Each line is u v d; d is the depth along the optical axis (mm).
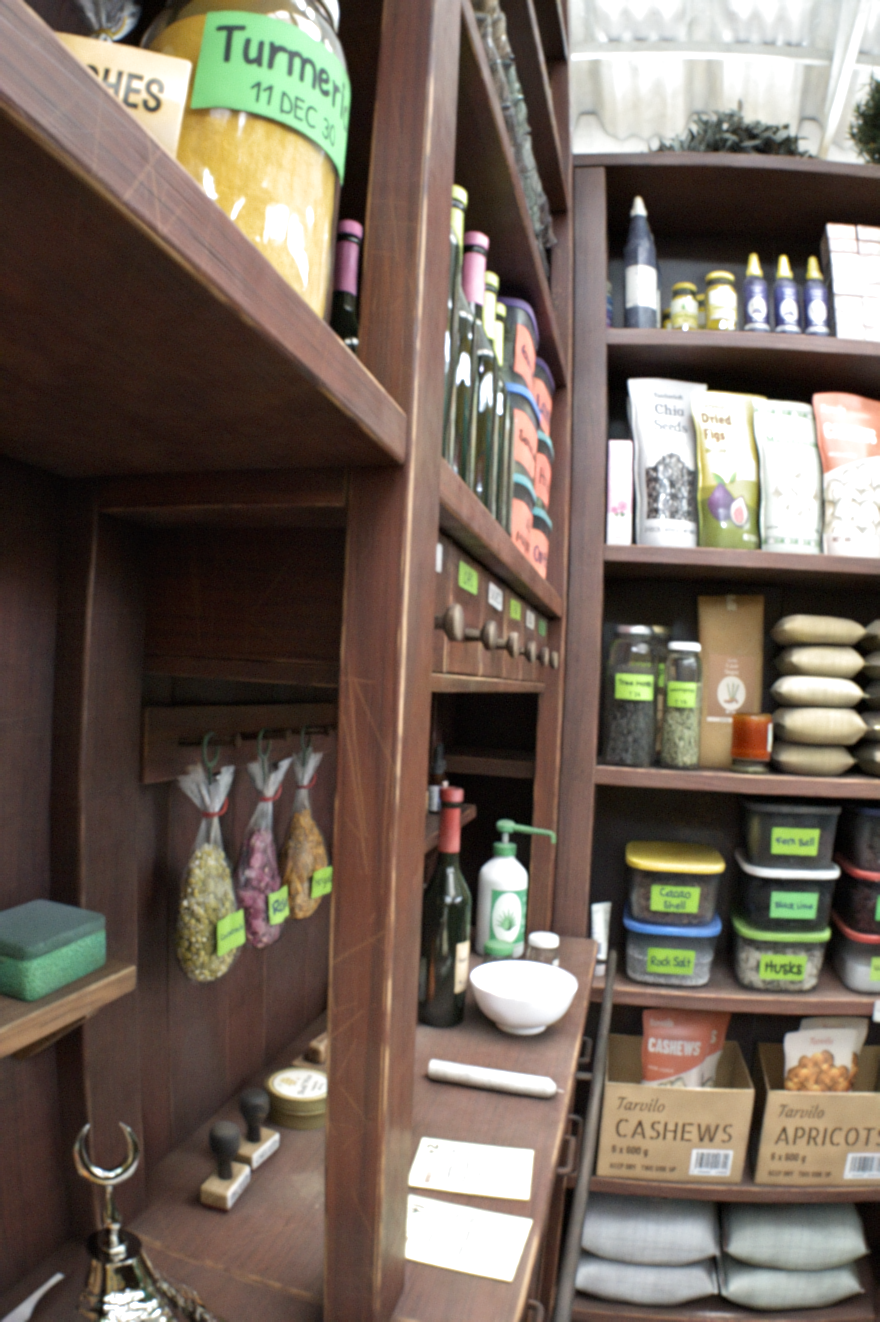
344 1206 523
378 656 532
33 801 575
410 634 542
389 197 544
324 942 1181
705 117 4977
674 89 4628
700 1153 1570
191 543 660
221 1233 638
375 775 529
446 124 585
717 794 1870
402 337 536
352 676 536
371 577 535
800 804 1614
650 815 1908
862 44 3888
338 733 537
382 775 528
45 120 185
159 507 580
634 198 1799
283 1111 841
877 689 1590
